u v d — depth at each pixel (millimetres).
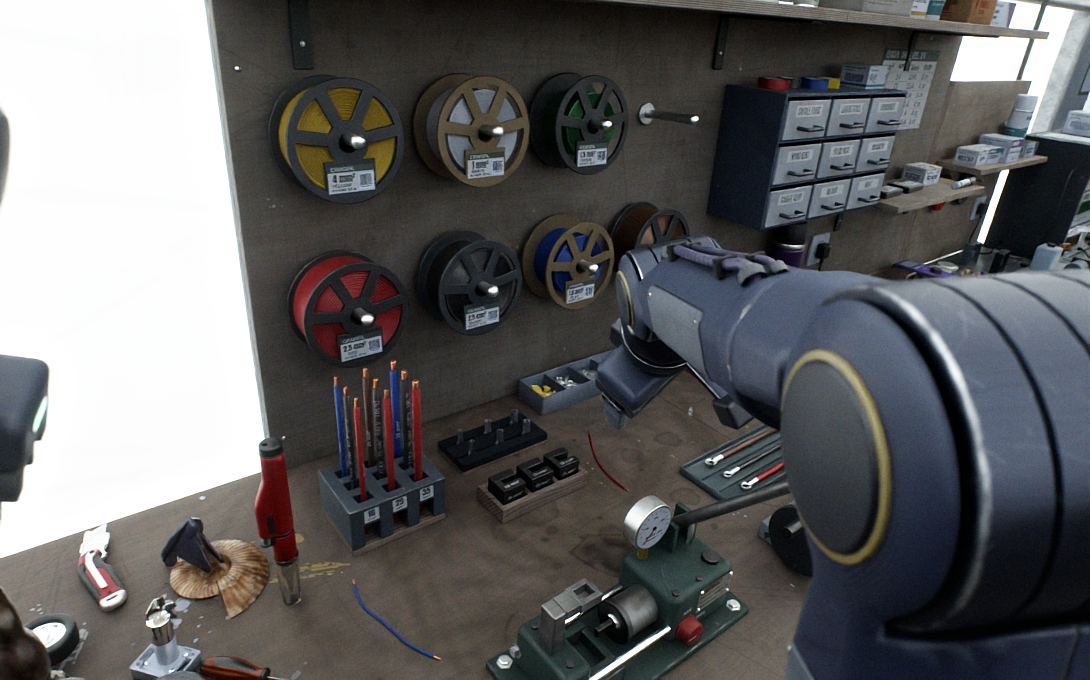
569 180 1213
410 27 931
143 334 1230
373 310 963
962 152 2103
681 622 797
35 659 584
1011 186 2526
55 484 1229
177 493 1384
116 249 1153
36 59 990
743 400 295
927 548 154
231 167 864
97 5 1009
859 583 180
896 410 159
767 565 952
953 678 174
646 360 553
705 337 325
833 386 179
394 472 934
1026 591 153
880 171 1631
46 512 1238
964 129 2195
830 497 183
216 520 964
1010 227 2559
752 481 1102
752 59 1394
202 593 835
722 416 540
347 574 890
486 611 850
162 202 1164
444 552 937
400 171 1004
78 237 1111
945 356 154
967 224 2520
